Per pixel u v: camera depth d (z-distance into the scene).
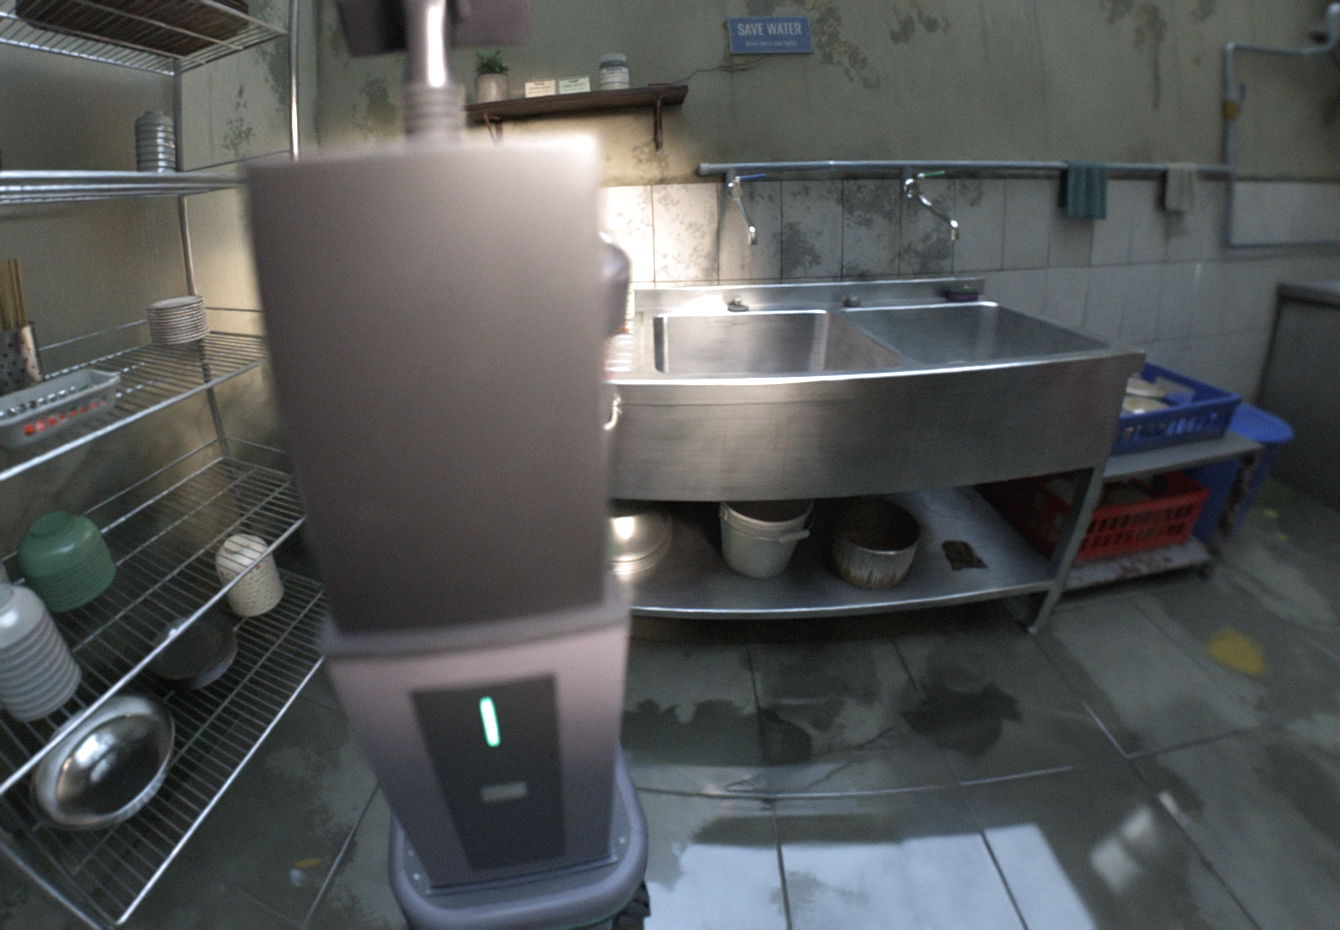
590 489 0.309
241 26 0.818
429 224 0.272
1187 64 0.796
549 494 0.304
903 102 1.129
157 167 0.821
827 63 1.175
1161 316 0.922
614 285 0.467
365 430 0.279
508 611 0.312
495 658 0.300
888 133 1.154
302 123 1.523
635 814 0.438
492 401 0.290
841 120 1.188
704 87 1.278
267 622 1.023
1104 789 0.322
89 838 0.385
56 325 0.710
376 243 0.268
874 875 0.360
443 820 0.322
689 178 1.324
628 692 0.837
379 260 0.270
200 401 1.069
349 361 0.273
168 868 0.383
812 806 0.501
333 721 0.753
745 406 0.788
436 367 0.282
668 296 1.366
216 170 1.159
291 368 0.267
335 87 1.574
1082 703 0.474
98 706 0.361
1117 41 0.877
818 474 0.766
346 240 0.265
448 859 0.335
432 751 0.302
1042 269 1.055
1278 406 0.704
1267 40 0.663
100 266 0.818
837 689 0.730
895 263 1.195
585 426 0.303
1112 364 0.572
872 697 0.683
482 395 0.289
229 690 0.785
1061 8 0.926
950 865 0.332
